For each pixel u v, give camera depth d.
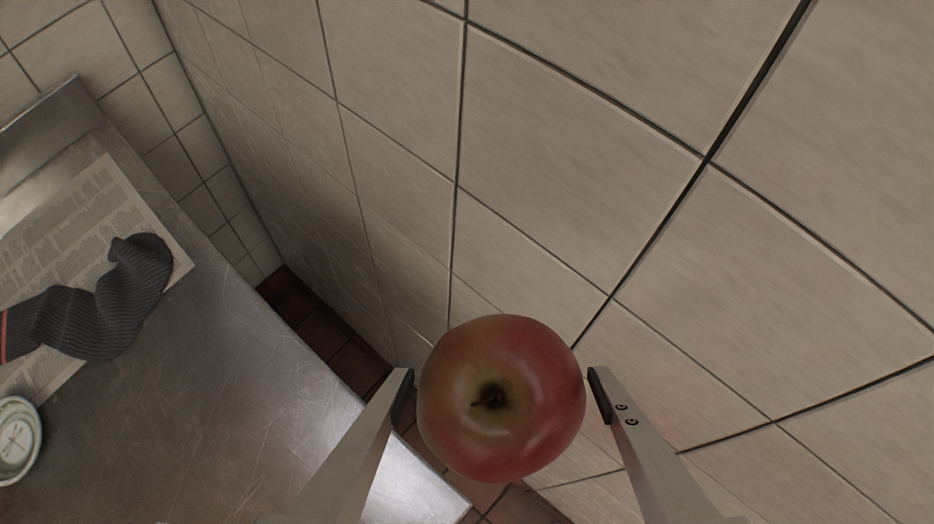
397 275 0.670
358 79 0.383
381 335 1.059
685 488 0.090
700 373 0.323
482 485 1.221
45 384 0.427
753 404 0.300
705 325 0.286
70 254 0.510
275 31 0.425
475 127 0.320
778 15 0.143
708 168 0.212
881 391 0.208
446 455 0.149
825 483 0.292
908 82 0.123
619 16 0.191
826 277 0.198
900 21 0.114
